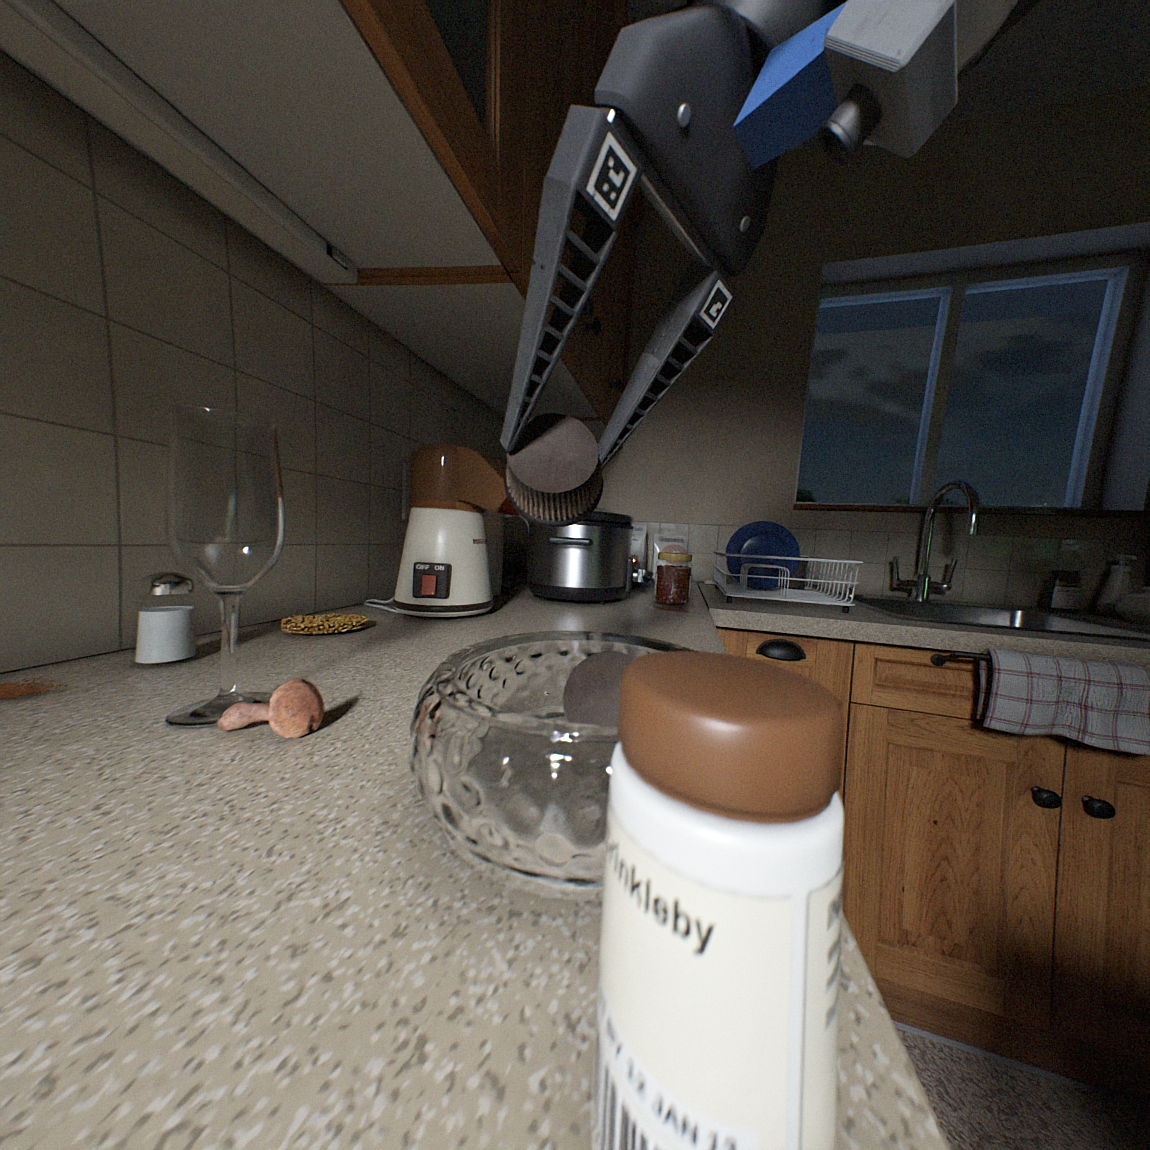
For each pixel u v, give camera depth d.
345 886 0.178
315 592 0.669
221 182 0.453
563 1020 0.136
